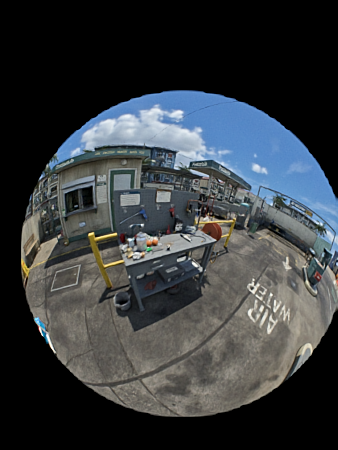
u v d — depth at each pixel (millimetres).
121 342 854
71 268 1492
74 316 833
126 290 1502
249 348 904
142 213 1109
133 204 1009
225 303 1563
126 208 987
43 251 1456
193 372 694
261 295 1732
